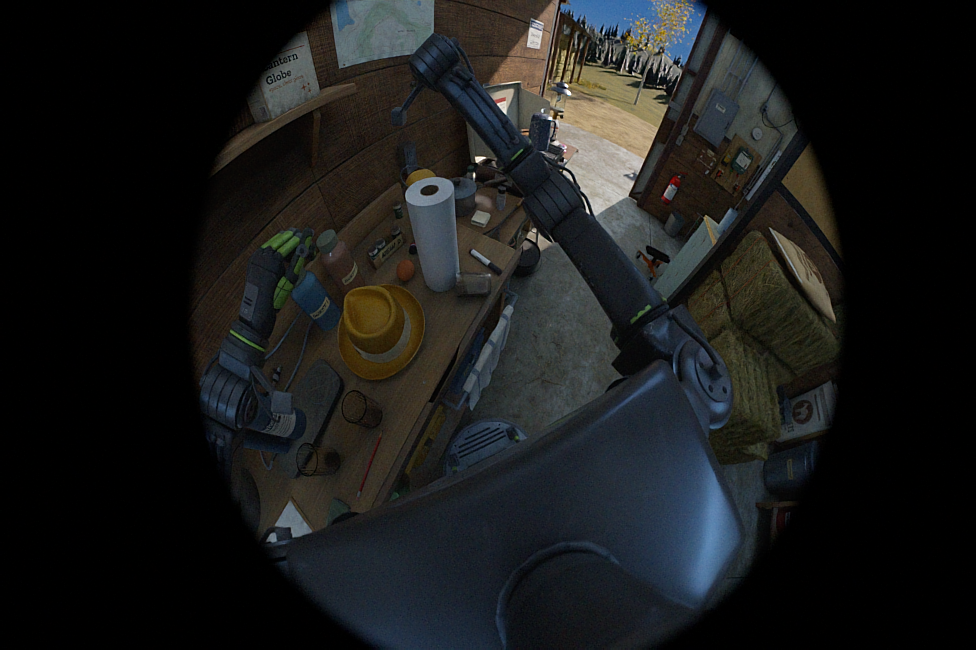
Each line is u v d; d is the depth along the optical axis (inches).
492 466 4.94
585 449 4.15
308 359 18.91
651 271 82.68
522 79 47.90
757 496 42.25
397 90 21.34
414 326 23.15
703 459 4.12
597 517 3.45
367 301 19.33
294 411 13.89
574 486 3.75
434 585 2.46
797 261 21.76
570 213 12.48
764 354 33.40
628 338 9.38
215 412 4.17
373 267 26.24
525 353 61.29
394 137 25.59
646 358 8.44
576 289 74.92
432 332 23.31
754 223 32.01
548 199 12.39
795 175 20.22
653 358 8.20
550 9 37.20
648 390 4.96
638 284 9.27
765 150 54.07
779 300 24.94
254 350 6.35
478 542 3.03
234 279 11.87
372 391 19.13
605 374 61.32
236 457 5.02
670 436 4.40
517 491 3.61
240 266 12.23
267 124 7.49
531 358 60.83
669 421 4.59
